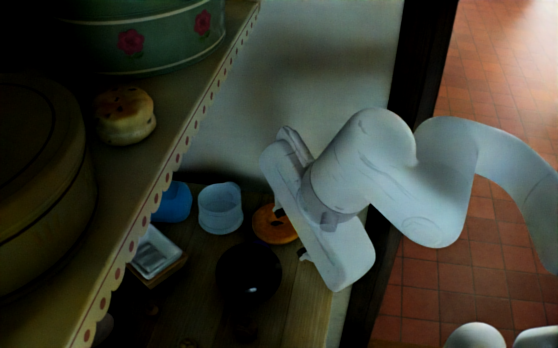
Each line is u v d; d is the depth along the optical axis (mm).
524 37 3863
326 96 1006
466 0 4439
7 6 567
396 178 451
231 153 1150
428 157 477
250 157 1147
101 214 414
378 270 1300
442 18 843
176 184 1048
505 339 1753
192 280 913
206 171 1201
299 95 1017
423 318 1836
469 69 3364
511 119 2898
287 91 1016
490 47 3665
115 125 458
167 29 561
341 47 931
